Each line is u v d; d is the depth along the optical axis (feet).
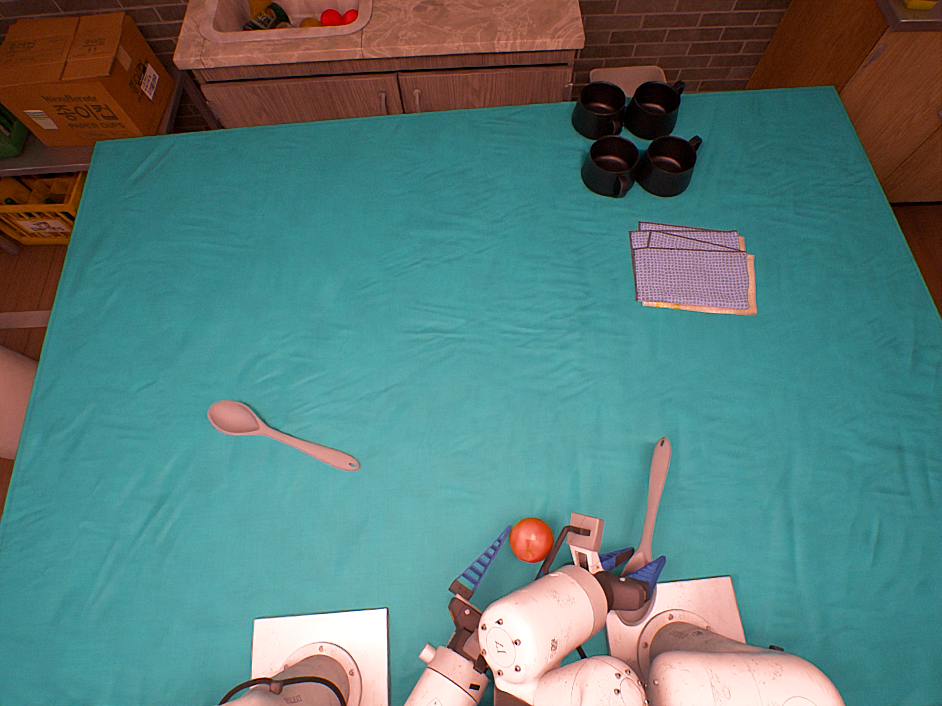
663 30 5.708
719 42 5.875
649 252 3.188
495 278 3.187
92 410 2.912
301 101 4.543
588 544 1.833
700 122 3.631
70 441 2.847
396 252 3.268
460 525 2.655
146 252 3.302
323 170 3.522
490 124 3.651
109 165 3.578
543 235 3.298
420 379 2.952
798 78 5.298
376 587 2.551
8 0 5.012
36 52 4.611
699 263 3.151
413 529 2.651
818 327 3.033
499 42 4.028
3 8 5.077
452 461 2.777
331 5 4.777
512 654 1.492
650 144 3.260
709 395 2.890
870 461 2.738
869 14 4.273
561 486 2.719
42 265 6.480
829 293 3.115
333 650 2.373
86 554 2.624
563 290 3.149
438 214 3.371
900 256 3.205
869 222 3.302
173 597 2.544
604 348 3.005
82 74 4.486
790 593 2.508
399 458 2.787
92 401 2.933
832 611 2.474
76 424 2.883
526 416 2.862
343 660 2.358
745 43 5.898
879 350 2.973
